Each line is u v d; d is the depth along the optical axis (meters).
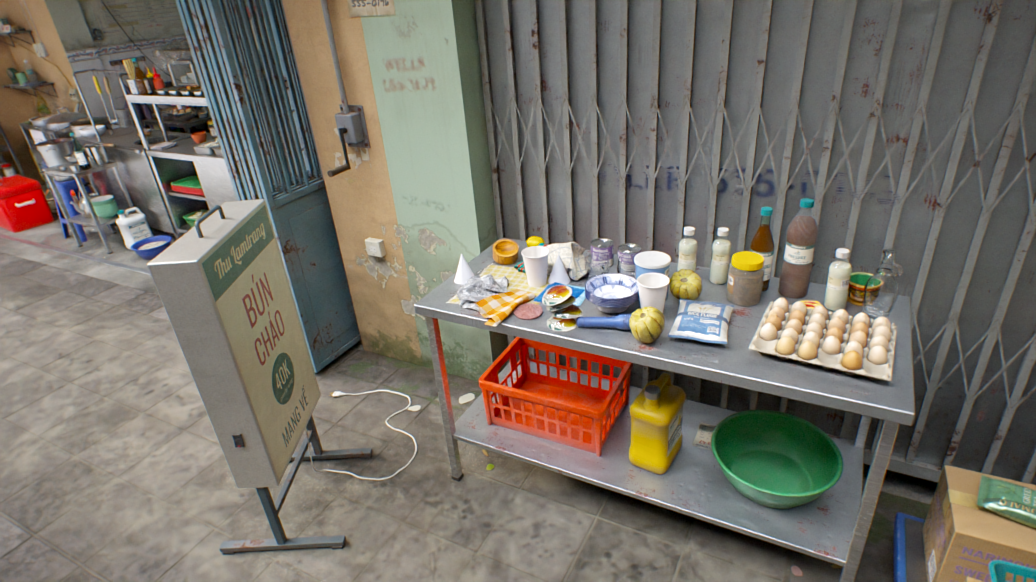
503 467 2.305
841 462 1.755
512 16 2.079
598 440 1.972
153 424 2.692
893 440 1.377
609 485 1.899
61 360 3.231
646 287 1.663
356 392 2.790
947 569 1.492
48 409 2.848
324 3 2.199
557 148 2.196
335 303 2.924
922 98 1.623
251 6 2.353
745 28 1.765
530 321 1.761
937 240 1.780
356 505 2.188
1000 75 1.545
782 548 1.909
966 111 1.591
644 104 2.003
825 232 1.917
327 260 2.830
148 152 4.173
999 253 1.721
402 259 2.668
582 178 2.233
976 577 1.467
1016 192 1.639
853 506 1.762
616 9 1.909
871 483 1.453
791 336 1.516
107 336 3.425
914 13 1.570
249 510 2.204
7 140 5.863
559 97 2.132
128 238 4.508
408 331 2.868
